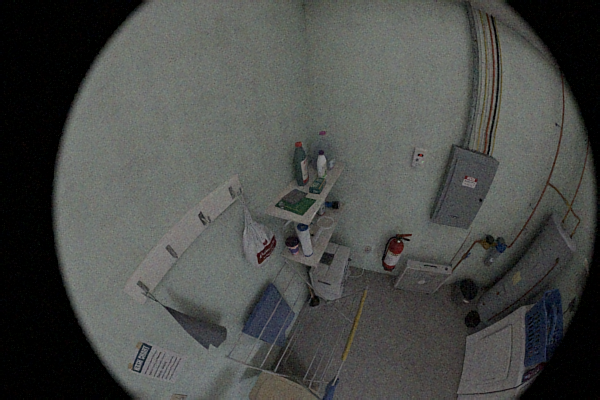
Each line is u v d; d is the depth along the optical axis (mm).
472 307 1308
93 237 105
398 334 1325
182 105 318
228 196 580
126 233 220
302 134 1054
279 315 1005
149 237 298
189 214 425
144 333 200
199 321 399
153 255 298
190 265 450
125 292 184
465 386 490
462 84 598
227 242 626
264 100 649
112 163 158
